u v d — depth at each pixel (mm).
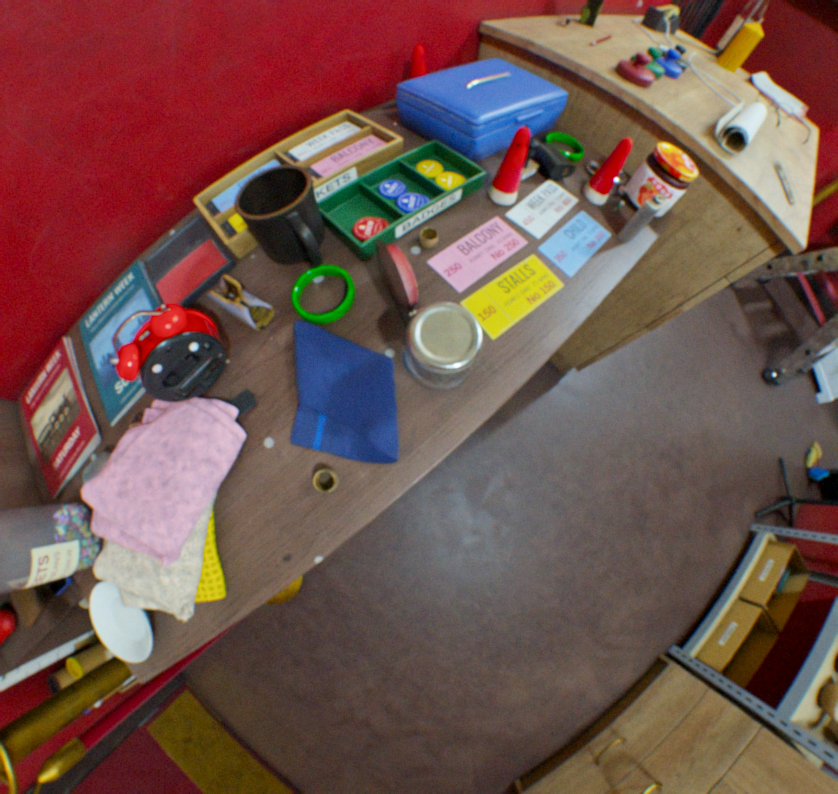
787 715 315
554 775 607
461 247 345
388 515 986
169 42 174
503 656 849
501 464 1020
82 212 248
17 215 184
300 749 737
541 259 343
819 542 697
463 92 321
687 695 562
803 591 634
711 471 979
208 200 357
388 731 771
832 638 352
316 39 269
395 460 288
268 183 280
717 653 635
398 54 355
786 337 1130
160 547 199
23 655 293
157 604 220
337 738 759
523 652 850
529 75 344
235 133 326
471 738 753
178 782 447
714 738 394
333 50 297
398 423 299
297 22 234
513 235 350
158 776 425
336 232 338
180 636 242
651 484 982
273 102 321
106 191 255
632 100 300
